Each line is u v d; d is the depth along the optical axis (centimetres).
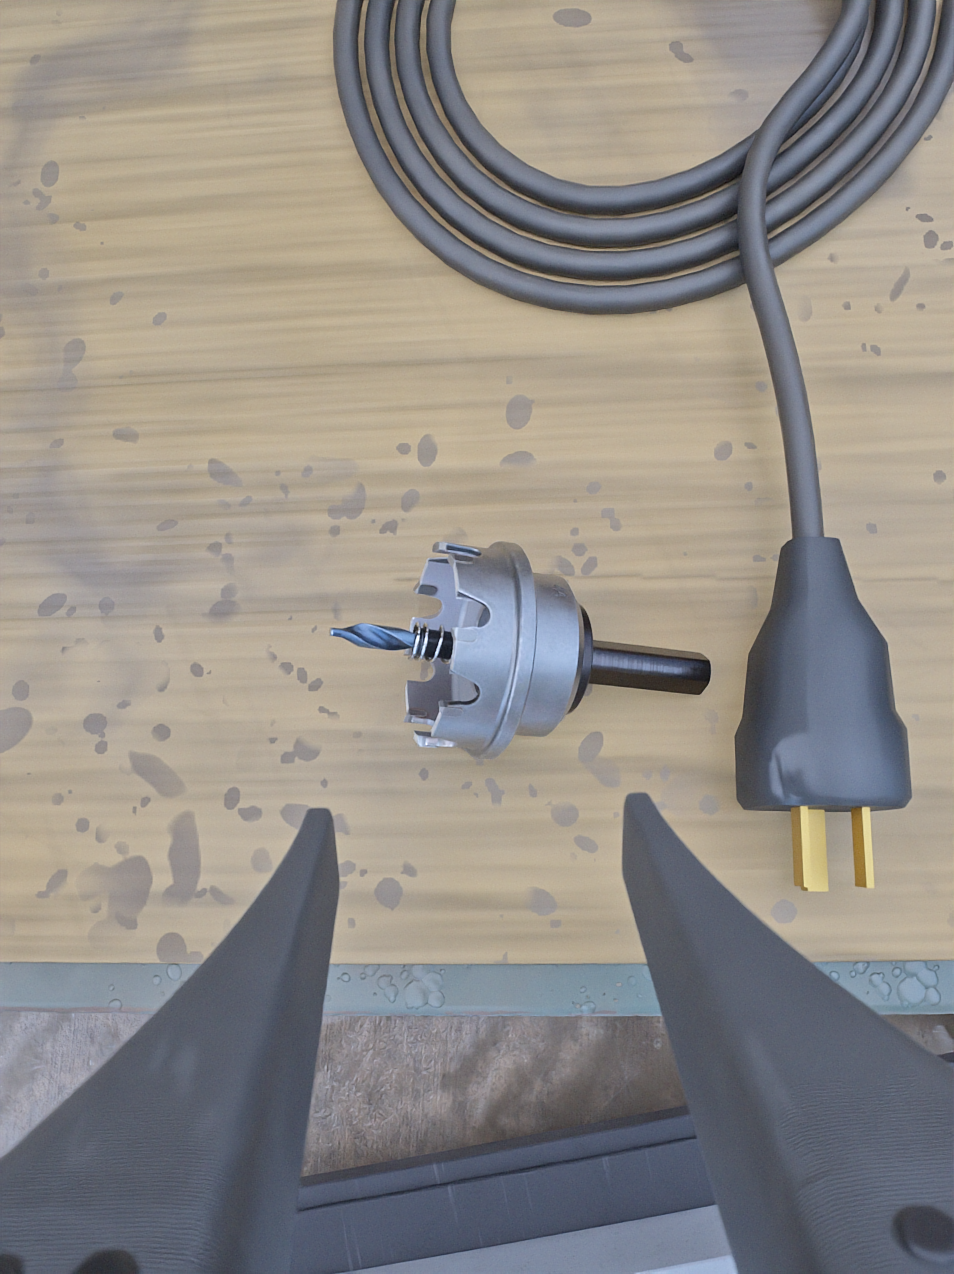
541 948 21.8
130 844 23.0
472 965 22.0
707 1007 9.3
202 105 26.9
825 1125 7.5
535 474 24.0
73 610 24.3
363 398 24.7
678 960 10.4
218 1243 6.9
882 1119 7.5
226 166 26.4
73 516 24.8
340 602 23.7
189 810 23.0
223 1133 7.7
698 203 24.4
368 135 25.5
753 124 25.4
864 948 21.3
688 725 22.5
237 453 24.7
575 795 22.4
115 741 23.5
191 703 23.5
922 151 24.9
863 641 19.9
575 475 23.9
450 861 22.3
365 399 24.7
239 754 23.2
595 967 21.8
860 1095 7.8
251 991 9.5
